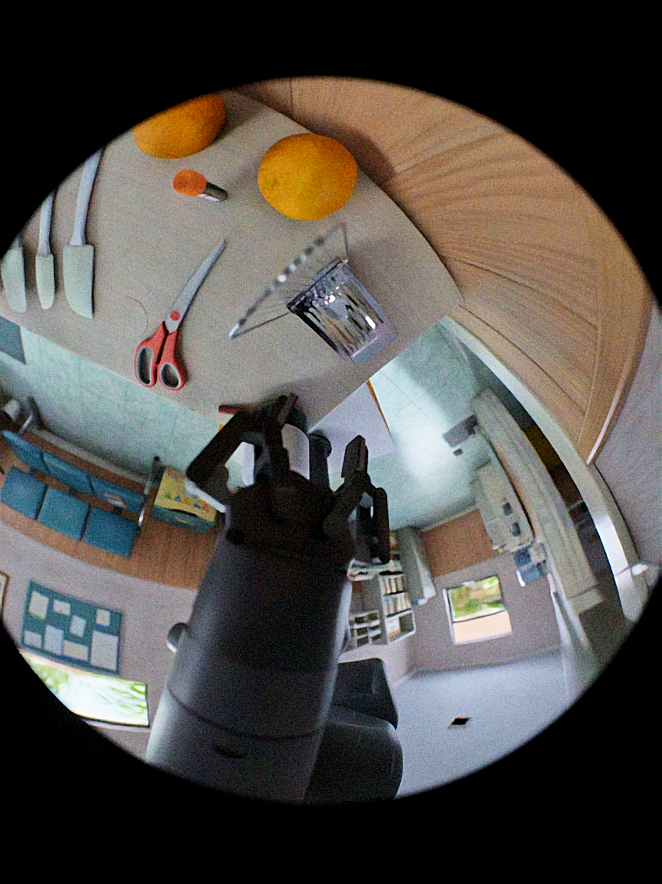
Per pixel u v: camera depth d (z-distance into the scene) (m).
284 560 0.078
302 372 0.271
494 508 1.880
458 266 0.156
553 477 2.287
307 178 0.076
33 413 0.965
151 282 0.157
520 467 0.974
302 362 0.259
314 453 0.532
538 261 0.061
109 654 0.765
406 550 3.440
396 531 3.731
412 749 0.656
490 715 0.719
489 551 2.713
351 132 0.062
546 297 0.077
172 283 0.164
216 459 0.109
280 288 0.189
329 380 0.283
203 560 1.841
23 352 0.628
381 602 2.571
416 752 0.604
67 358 0.808
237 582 0.071
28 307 0.107
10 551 0.557
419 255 0.163
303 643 0.060
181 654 0.053
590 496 0.128
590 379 0.077
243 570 0.075
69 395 1.008
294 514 0.109
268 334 0.227
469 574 2.800
